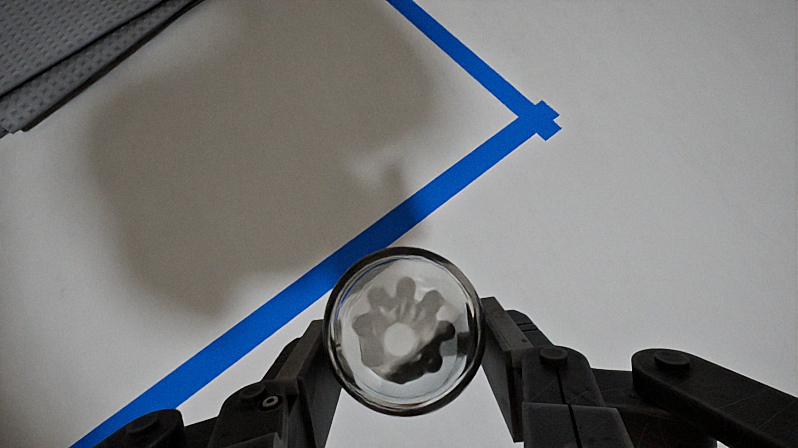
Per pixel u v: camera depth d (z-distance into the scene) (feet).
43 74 0.766
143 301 0.636
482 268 0.666
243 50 0.859
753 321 0.636
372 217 0.702
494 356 0.289
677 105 0.813
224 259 0.666
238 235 0.684
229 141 0.763
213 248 0.674
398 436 0.563
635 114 0.802
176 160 0.744
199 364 0.598
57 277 0.650
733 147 0.773
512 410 0.257
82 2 0.829
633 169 0.749
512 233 0.693
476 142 0.769
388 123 0.785
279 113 0.792
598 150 0.766
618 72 0.848
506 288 0.653
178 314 0.628
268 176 0.733
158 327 0.620
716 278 0.664
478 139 0.772
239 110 0.793
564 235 0.692
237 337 0.615
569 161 0.755
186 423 0.566
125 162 0.741
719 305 0.646
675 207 0.718
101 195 0.712
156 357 0.602
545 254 0.678
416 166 0.746
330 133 0.774
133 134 0.766
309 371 0.271
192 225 0.691
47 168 0.733
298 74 0.833
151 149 0.753
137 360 0.600
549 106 0.807
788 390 0.595
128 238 0.679
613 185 0.735
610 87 0.830
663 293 0.653
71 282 0.647
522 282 0.657
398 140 0.769
